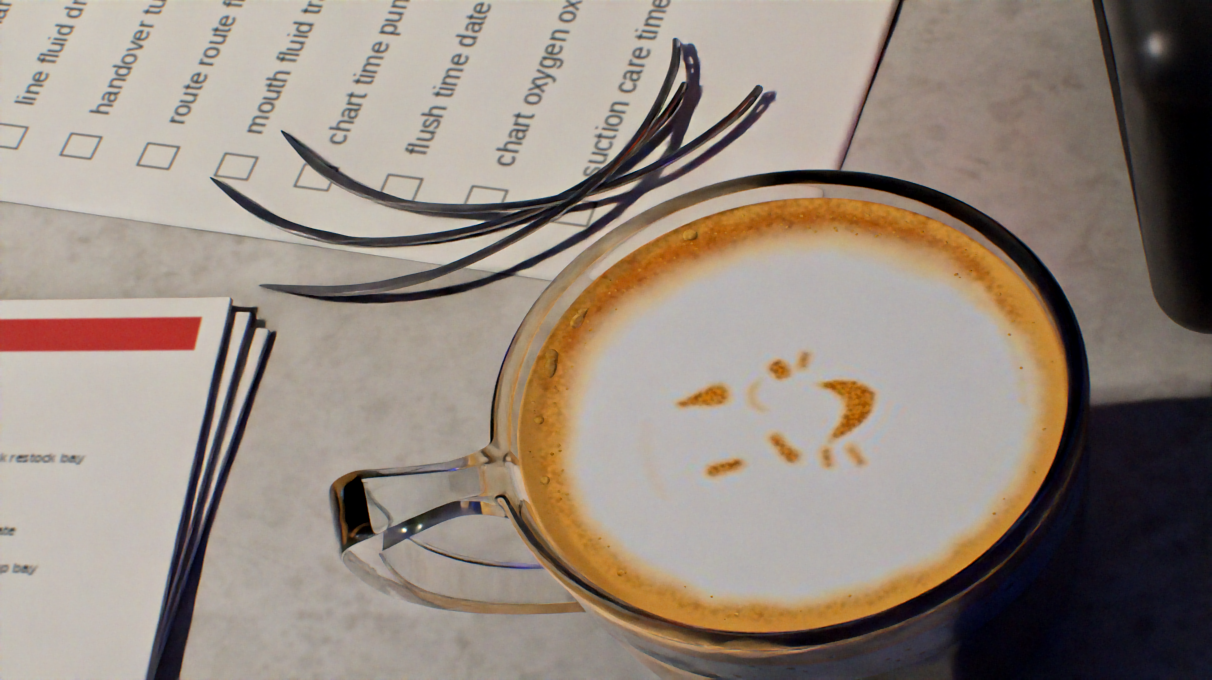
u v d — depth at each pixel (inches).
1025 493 15.02
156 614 18.59
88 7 21.83
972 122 19.42
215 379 19.55
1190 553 17.36
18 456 19.51
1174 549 17.40
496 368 19.22
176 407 19.43
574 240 19.62
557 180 19.92
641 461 15.67
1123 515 17.60
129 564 18.84
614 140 20.00
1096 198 18.87
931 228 16.04
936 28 19.91
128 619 18.61
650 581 15.27
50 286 20.46
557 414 15.96
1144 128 15.88
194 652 18.57
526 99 20.37
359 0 21.21
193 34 21.42
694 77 20.14
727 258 16.25
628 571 15.33
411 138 20.41
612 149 19.96
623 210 19.66
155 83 21.25
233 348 19.65
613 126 20.07
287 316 19.84
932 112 19.53
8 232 20.82
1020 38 19.70
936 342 15.64
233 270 20.16
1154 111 15.62
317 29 21.16
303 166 20.50
